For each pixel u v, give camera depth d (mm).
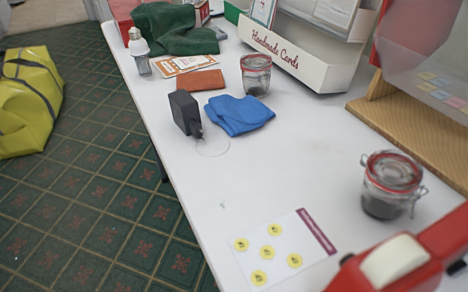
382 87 611
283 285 365
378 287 253
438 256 277
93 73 2421
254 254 396
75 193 1486
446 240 283
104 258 1222
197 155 542
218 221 437
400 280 258
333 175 493
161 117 634
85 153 1704
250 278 372
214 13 1054
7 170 1629
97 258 1223
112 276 1165
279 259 389
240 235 417
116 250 1246
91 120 1940
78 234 1311
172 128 605
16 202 1460
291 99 664
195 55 839
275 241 408
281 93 684
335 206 447
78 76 2394
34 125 1692
